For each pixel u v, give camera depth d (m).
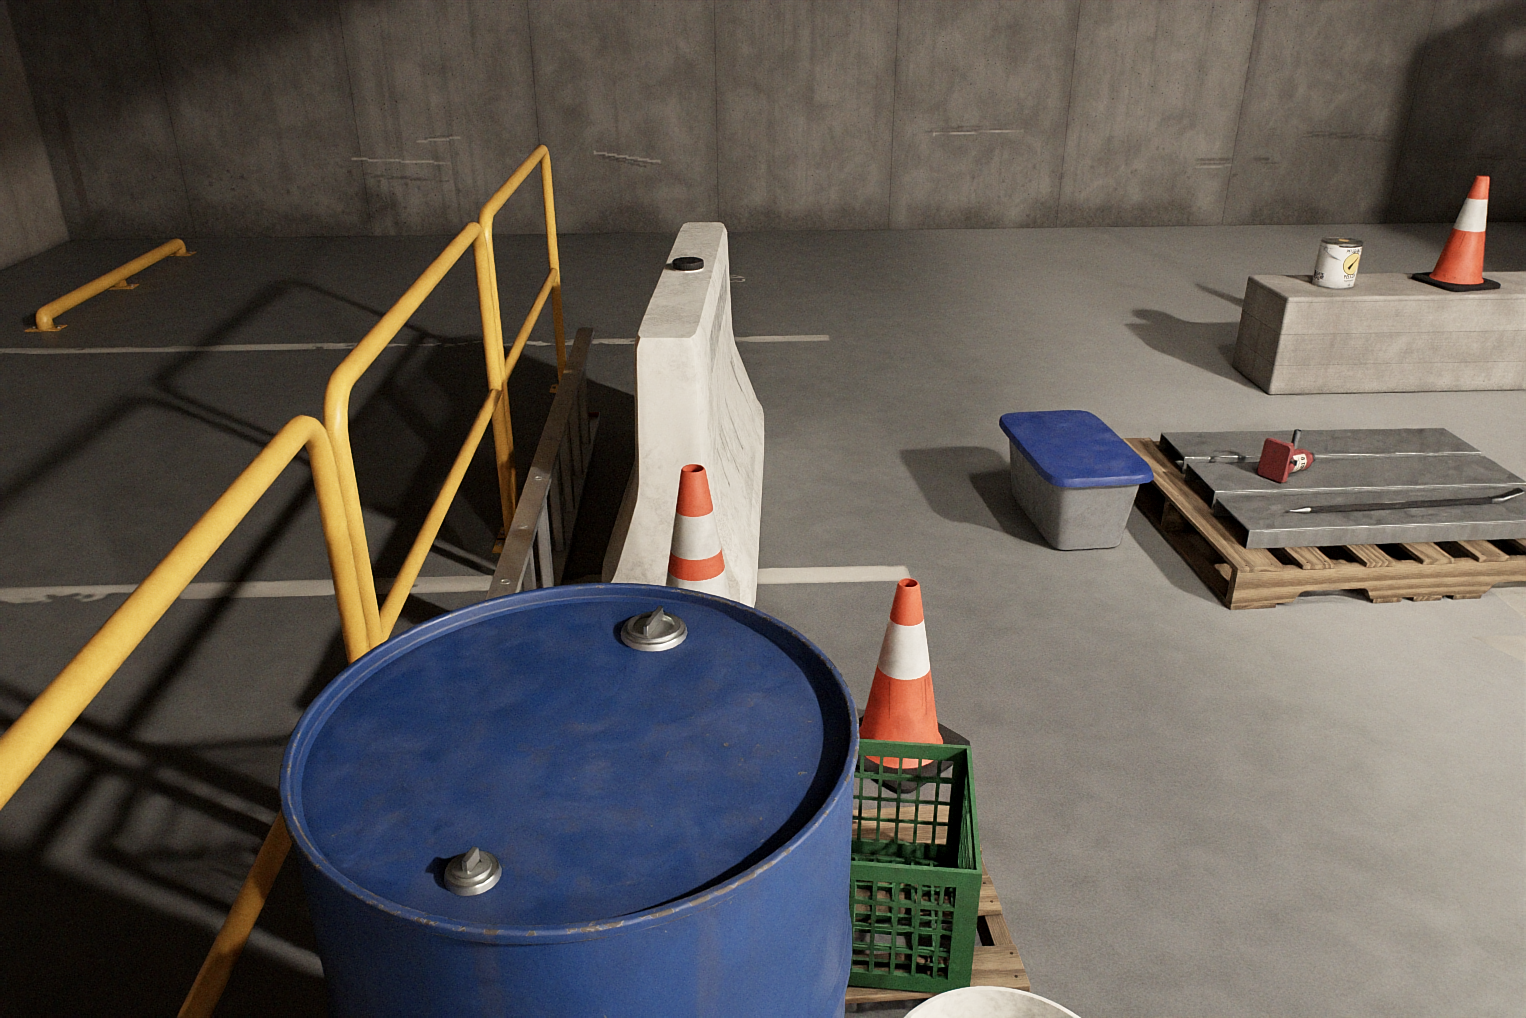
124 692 2.997
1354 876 2.383
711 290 3.413
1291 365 4.976
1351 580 3.355
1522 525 3.452
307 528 3.868
